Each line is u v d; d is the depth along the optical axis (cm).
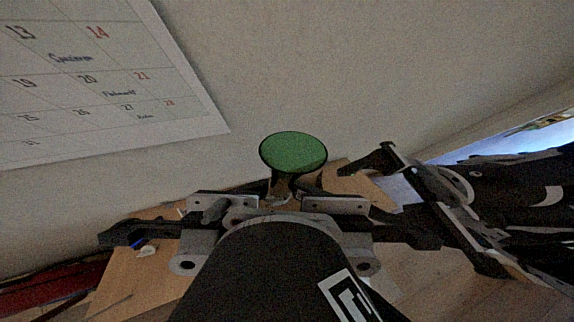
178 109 14.2
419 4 12.8
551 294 76.5
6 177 16.1
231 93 15.1
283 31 11.5
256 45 11.8
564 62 35.8
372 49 15.5
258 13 10.1
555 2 17.4
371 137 43.1
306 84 17.1
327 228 5.0
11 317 54.2
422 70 21.5
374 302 28.3
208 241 5.5
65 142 13.7
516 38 21.4
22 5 6.8
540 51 27.1
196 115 15.5
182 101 13.5
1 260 41.7
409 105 31.0
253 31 10.9
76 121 12.2
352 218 7.0
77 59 8.9
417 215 10.9
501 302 74.2
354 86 20.1
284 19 10.8
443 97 32.7
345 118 27.6
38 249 42.9
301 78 16.1
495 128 68.8
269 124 22.0
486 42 20.1
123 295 26.4
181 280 28.0
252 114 18.9
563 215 12.0
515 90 44.4
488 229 17.6
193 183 33.6
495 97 44.7
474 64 24.3
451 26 16.0
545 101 55.1
